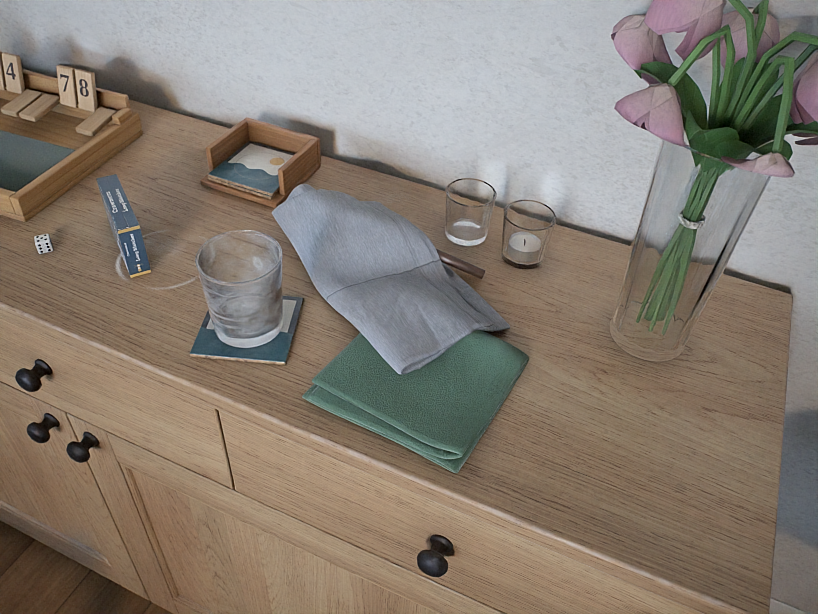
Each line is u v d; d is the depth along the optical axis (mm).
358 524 731
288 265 804
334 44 894
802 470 999
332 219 785
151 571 1120
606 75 775
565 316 766
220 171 906
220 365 689
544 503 595
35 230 827
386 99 912
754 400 692
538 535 580
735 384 706
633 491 608
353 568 801
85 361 764
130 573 1175
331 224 784
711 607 543
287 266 803
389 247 786
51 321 720
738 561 564
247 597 1028
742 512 598
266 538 869
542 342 735
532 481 610
